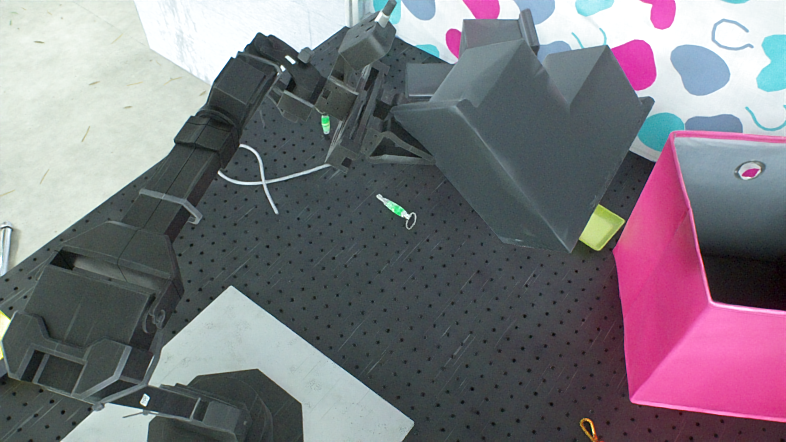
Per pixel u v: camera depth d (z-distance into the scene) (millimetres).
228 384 812
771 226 981
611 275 1041
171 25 2360
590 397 911
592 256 1063
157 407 578
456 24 1287
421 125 659
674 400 882
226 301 980
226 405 699
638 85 1117
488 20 1112
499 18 1211
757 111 1013
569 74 725
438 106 611
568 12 1111
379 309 992
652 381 849
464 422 885
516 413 894
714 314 702
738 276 1029
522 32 1080
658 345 826
